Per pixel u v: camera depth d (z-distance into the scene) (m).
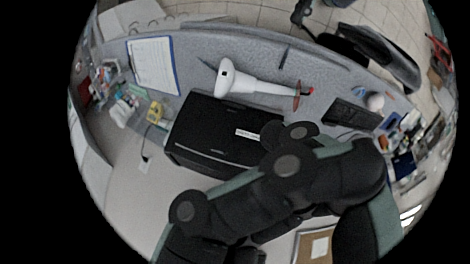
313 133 0.066
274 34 0.377
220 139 0.300
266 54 0.280
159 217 0.284
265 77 0.321
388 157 0.991
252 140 0.317
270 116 0.361
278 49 0.268
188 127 0.295
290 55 0.274
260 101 0.375
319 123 0.625
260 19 0.957
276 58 0.283
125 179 0.317
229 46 0.274
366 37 0.289
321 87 0.317
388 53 0.203
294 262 0.229
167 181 0.461
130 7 0.382
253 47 0.271
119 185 0.257
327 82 0.305
